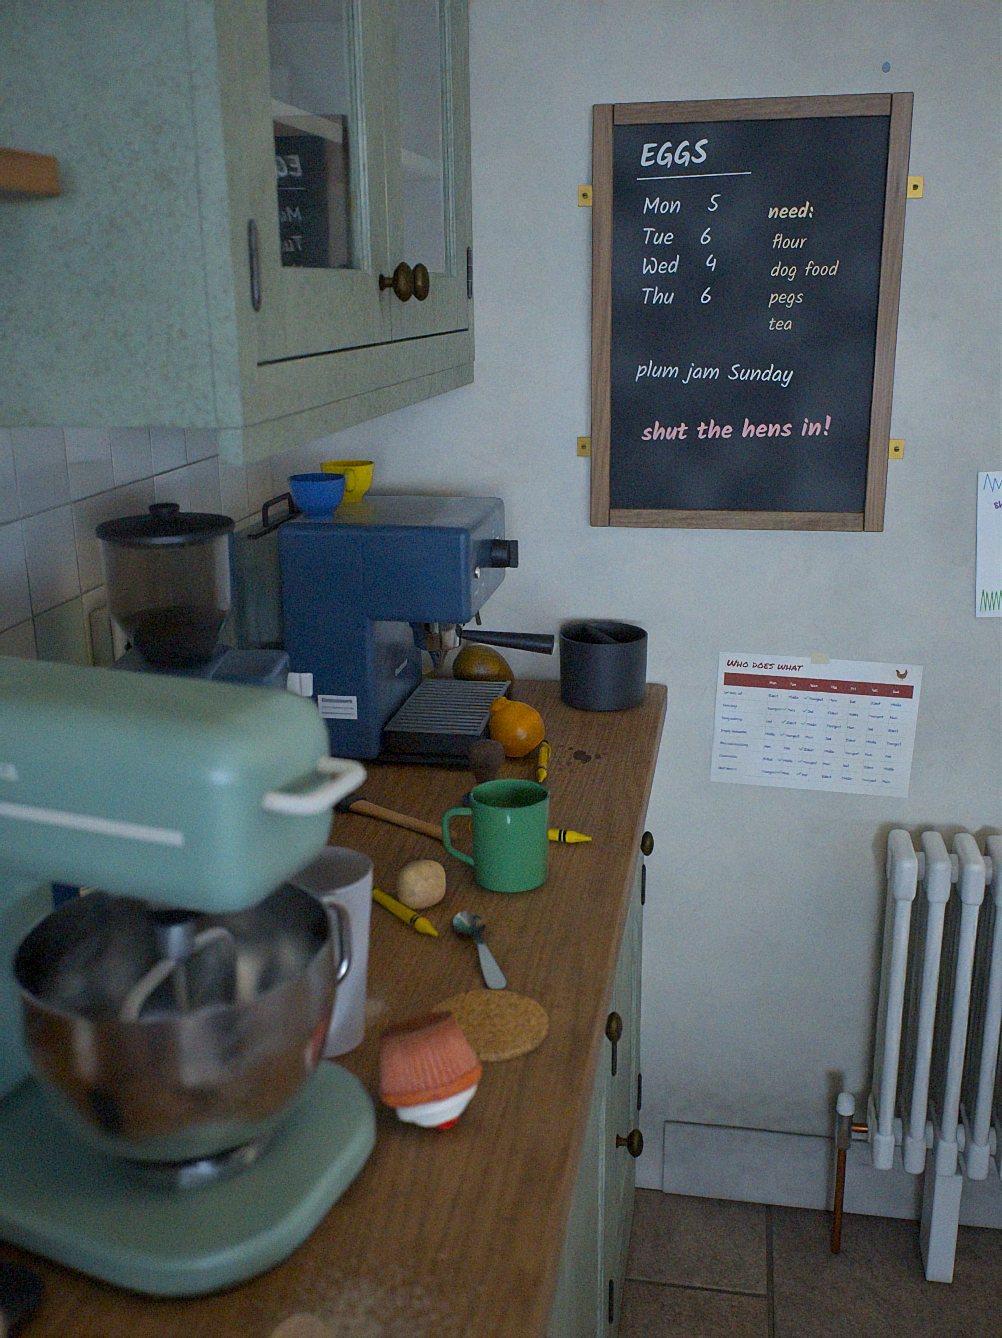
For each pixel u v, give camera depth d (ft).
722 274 5.909
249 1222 2.621
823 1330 6.369
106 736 2.457
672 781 6.685
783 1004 6.922
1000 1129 6.468
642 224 5.911
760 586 6.319
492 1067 3.323
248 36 3.286
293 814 2.538
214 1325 2.508
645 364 6.082
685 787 6.681
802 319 5.902
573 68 5.815
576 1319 4.486
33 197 3.280
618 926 4.055
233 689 2.631
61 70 3.178
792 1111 7.098
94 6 3.121
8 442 4.182
